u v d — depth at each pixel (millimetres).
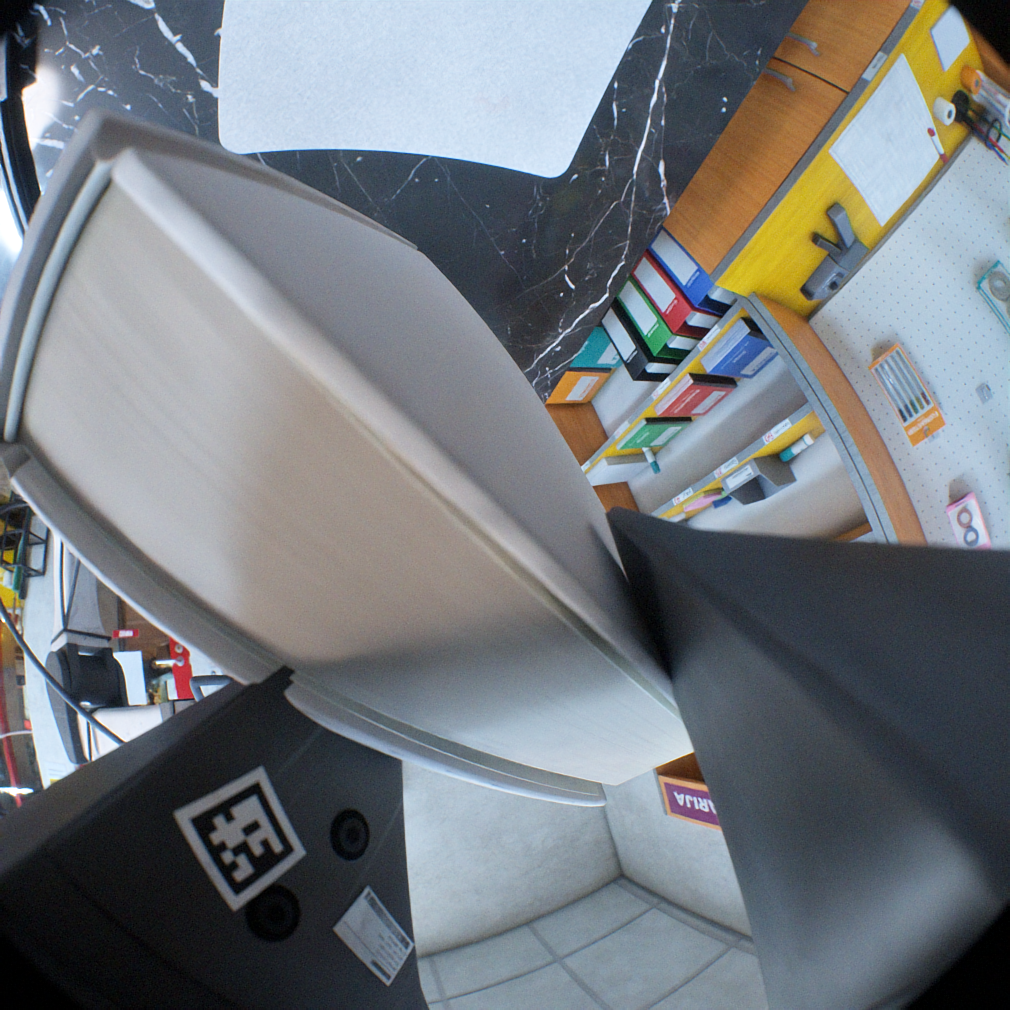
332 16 134
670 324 783
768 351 748
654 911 1112
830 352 655
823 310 644
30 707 911
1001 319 231
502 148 296
